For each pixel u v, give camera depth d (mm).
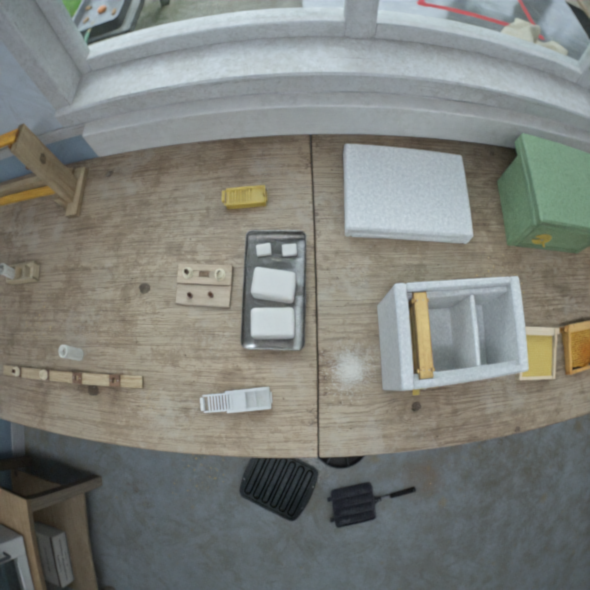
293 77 607
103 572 1375
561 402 631
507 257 708
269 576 1359
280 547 1390
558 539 1249
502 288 562
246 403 680
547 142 578
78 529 1285
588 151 648
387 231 697
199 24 596
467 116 640
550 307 678
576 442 1363
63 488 1179
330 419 666
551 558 1227
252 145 796
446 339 659
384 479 1430
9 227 806
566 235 614
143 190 791
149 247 760
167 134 720
